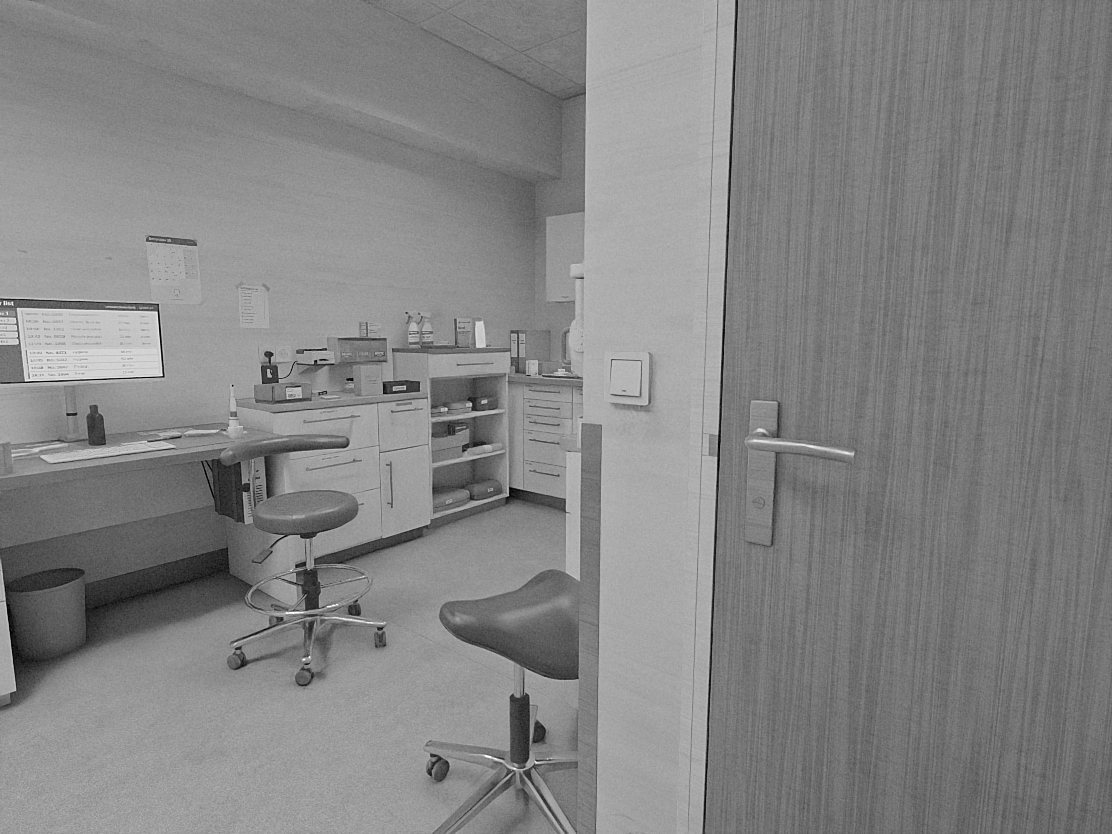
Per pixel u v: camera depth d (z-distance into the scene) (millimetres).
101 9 2272
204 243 2854
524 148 4142
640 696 1004
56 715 1883
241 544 2868
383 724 1847
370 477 3186
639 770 1021
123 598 2711
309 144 3215
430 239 3898
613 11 910
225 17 2608
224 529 3035
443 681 2077
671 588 947
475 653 2260
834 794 809
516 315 4601
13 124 2298
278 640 2349
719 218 828
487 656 2240
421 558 3215
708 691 913
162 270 2726
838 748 800
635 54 895
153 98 2645
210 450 2278
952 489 691
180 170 2750
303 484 2892
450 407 3825
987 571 678
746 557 853
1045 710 658
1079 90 592
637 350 943
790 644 826
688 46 844
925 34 665
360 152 3454
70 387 2443
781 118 766
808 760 827
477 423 4305
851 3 706
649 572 969
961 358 674
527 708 1475
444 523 3797
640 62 891
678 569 936
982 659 690
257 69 2729
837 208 737
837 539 775
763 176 787
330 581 2911
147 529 2766
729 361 841
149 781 1607
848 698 786
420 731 1815
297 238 3206
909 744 746
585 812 1104
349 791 1576
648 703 996
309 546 2242
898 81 685
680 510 923
